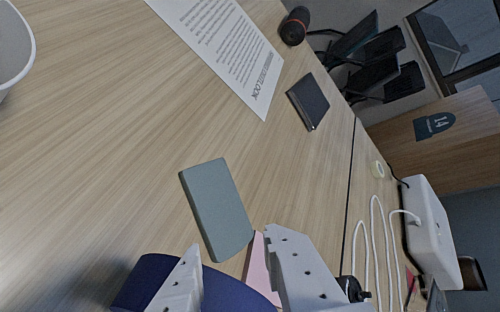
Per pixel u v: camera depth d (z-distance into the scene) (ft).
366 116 8.366
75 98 0.803
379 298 1.783
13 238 0.604
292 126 1.727
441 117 6.460
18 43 0.523
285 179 1.469
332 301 0.227
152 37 1.106
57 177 0.703
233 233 1.028
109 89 0.892
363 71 6.853
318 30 6.972
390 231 2.409
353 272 1.641
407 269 2.389
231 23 1.592
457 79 7.114
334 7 6.698
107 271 0.715
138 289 0.537
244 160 1.272
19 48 0.525
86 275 0.679
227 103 1.321
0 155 0.635
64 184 0.710
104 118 0.847
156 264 0.569
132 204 0.822
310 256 0.291
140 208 0.836
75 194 0.720
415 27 6.660
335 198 1.833
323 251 1.507
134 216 0.814
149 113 0.974
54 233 0.660
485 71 6.804
